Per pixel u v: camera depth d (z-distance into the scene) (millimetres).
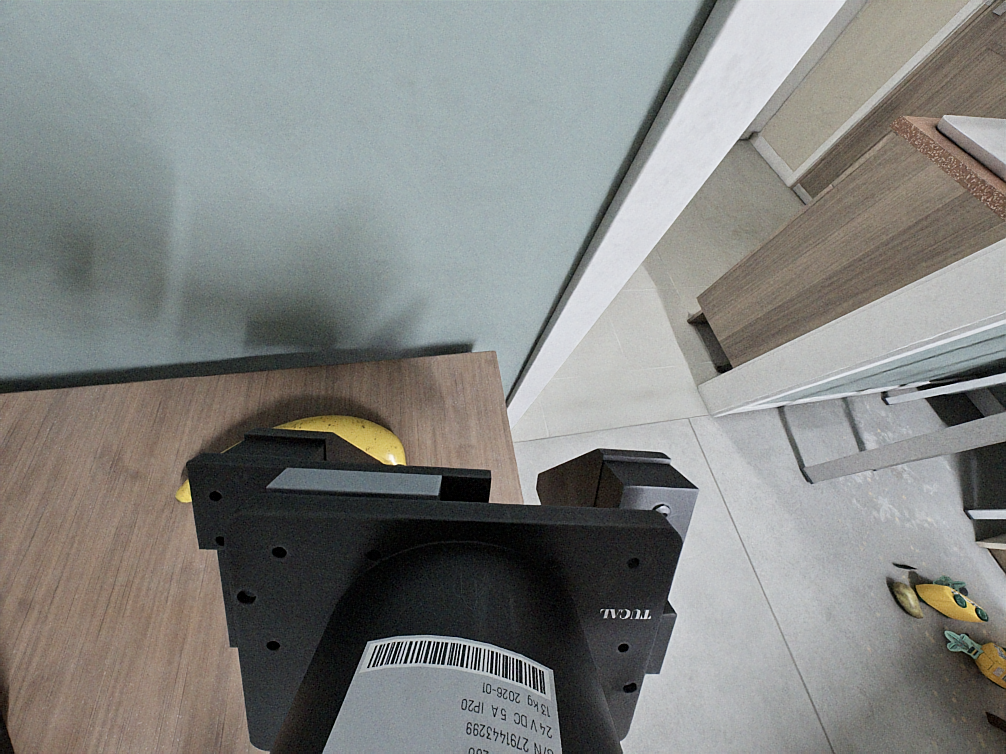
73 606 203
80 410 254
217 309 246
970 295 638
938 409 1457
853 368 834
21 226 164
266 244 198
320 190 172
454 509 67
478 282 266
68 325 236
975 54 1406
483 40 126
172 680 194
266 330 281
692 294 1595
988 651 961
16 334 236
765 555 1077
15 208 156
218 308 245
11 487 227
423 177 174
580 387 1280
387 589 57
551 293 299
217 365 323
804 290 1019
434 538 65
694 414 1288
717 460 1211
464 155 167
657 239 232
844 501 1199
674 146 167
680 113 151
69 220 165
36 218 162
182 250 193
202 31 112
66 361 277
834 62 1881
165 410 262
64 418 250
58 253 181
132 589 210
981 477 1321
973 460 1354
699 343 1458
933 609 1066
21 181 145
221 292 230
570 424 1203
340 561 65
